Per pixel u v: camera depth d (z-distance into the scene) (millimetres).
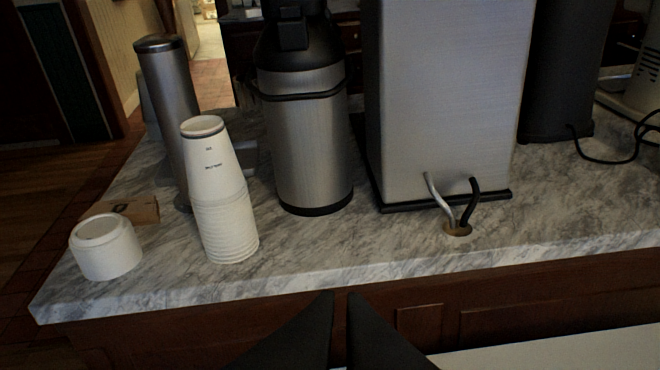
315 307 102
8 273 2183
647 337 675
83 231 684
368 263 675
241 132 1152
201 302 677
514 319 801
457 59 644
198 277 678
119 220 698
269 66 659
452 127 701
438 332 792
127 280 685
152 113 1113
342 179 780
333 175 761
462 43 633
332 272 671
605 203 760
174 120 753
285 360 66
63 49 3182
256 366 63
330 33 672
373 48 673
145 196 843
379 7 600
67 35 3137
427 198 769
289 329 82
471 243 696
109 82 3408
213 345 760
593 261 720
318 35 653
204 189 631
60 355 1719
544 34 857
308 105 682
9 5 2994
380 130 701
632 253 719
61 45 3166
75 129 3488
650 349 657
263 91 704
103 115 3473
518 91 680
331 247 715
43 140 3661
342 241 726
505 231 715
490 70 658
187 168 630
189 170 628
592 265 742
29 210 2697
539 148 949
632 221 712
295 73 655
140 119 3912
